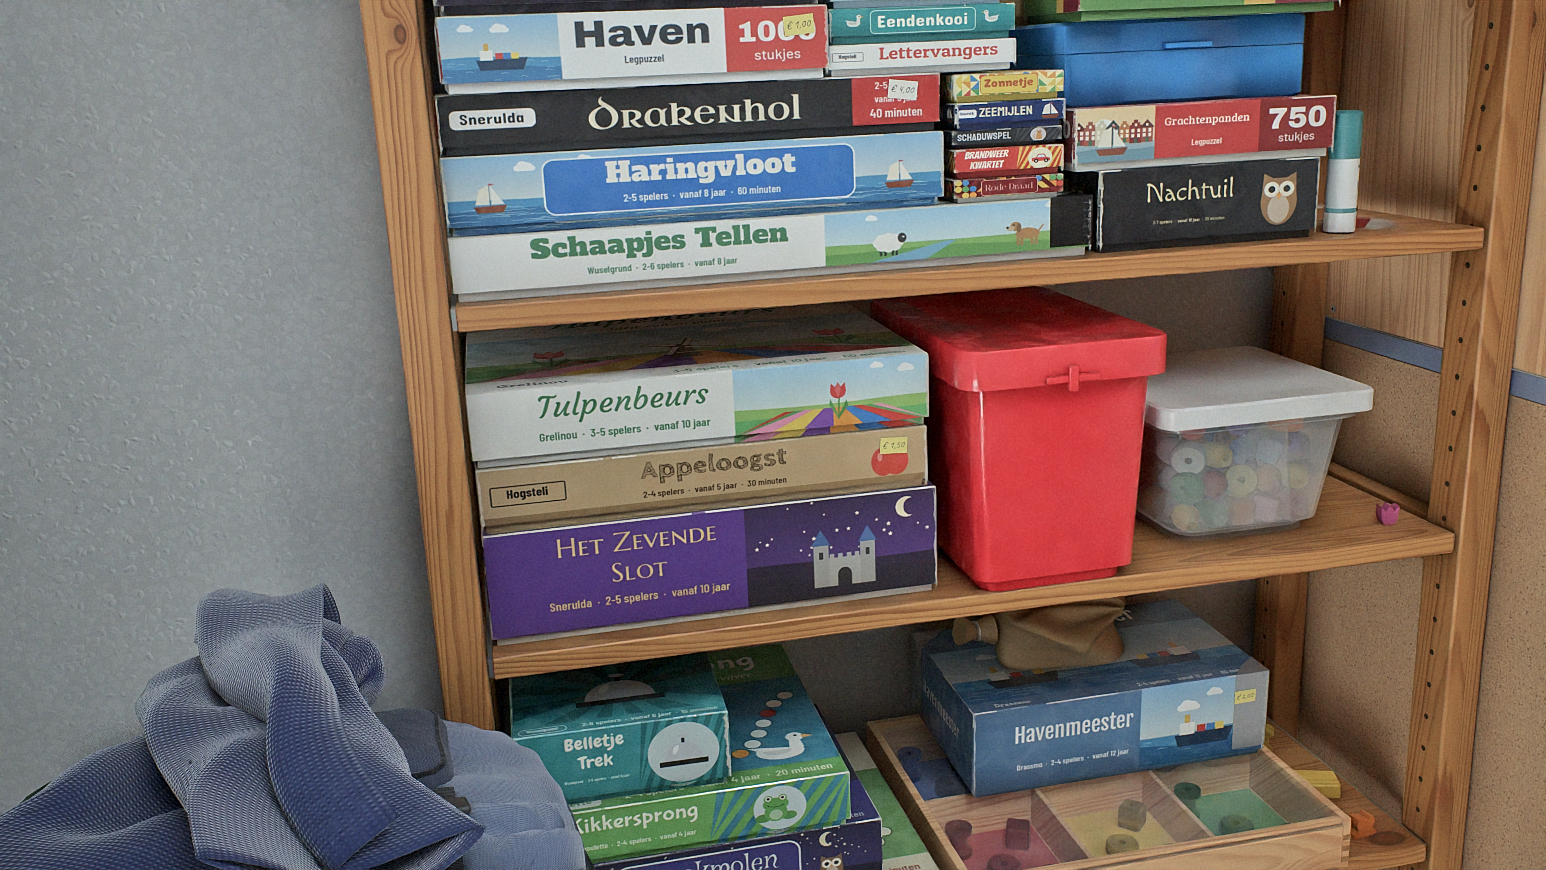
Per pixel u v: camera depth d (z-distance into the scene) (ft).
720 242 3.226
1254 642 4.984
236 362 3.994
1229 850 3.873
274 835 2.040
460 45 2.960
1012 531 3.508
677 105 3.134
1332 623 4.705
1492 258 3.649
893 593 3.582
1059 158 3.379
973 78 3.279
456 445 3.145
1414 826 4.189
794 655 4.644
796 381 3.374
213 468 4.055
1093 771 4.208
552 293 3.178
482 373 3.412
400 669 4.341
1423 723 4.097
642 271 3.201
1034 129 3.352
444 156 3.097
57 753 4.162
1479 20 3.596
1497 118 3.566
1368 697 4.548
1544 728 3.783
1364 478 4.372
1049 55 3.447
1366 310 4.372
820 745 3.775
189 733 2.308
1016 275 3.360
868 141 3.250
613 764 3.510
